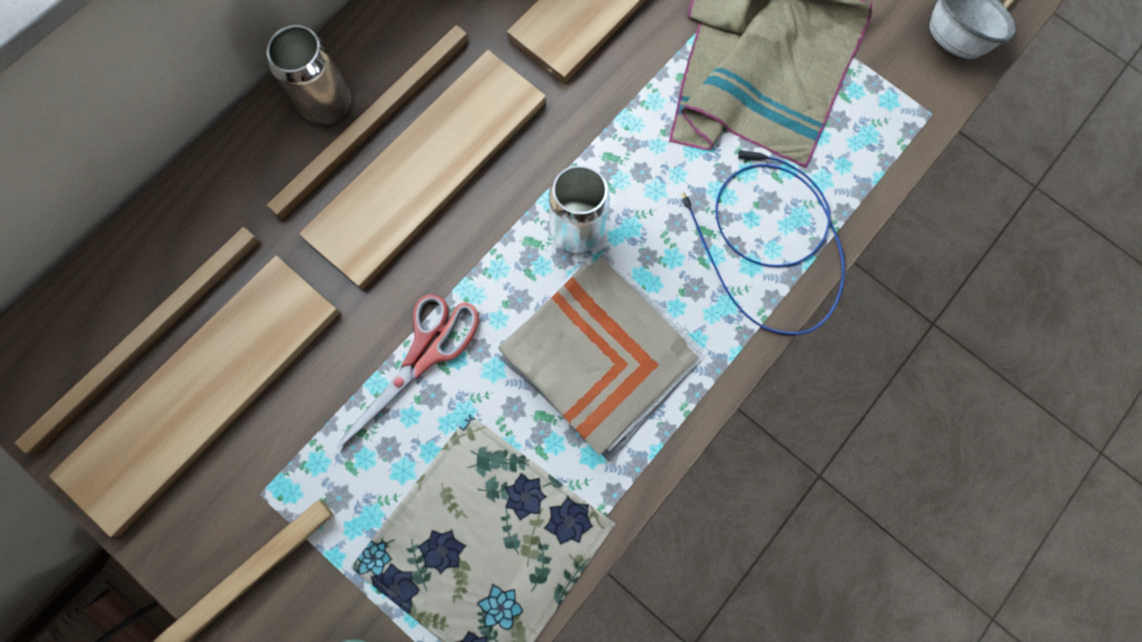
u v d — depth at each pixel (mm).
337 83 829
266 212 852
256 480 779
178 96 816
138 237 838
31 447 761
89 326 812
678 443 806
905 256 1687
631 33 929
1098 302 1678
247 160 867
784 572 1507
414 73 883
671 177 883
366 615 751
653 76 916
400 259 845
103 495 752
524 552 771
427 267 844
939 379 1620
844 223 878
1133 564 1540
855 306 1653
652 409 811
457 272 844
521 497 784
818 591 1501
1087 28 1856
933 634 1490
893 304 1658
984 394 1615
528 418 806
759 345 837
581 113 899
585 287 829
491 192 869
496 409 807
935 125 915
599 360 812
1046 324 1661
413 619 752
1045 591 1519
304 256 841
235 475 779
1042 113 1792
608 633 1465
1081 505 1565
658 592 1488
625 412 802
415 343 810
